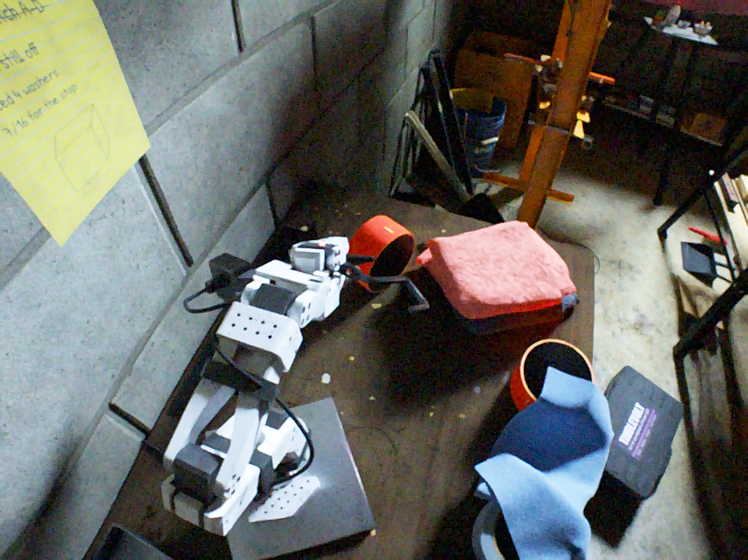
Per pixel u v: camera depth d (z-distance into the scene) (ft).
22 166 0.774
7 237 0.790
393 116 4.091
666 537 3.331
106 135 1.011
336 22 2.214
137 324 1.397
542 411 1.516
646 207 6.481
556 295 1.829
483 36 7.095
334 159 2.899
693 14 5.421
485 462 1.465
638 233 6.059
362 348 1.854
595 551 3.322
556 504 1.245
